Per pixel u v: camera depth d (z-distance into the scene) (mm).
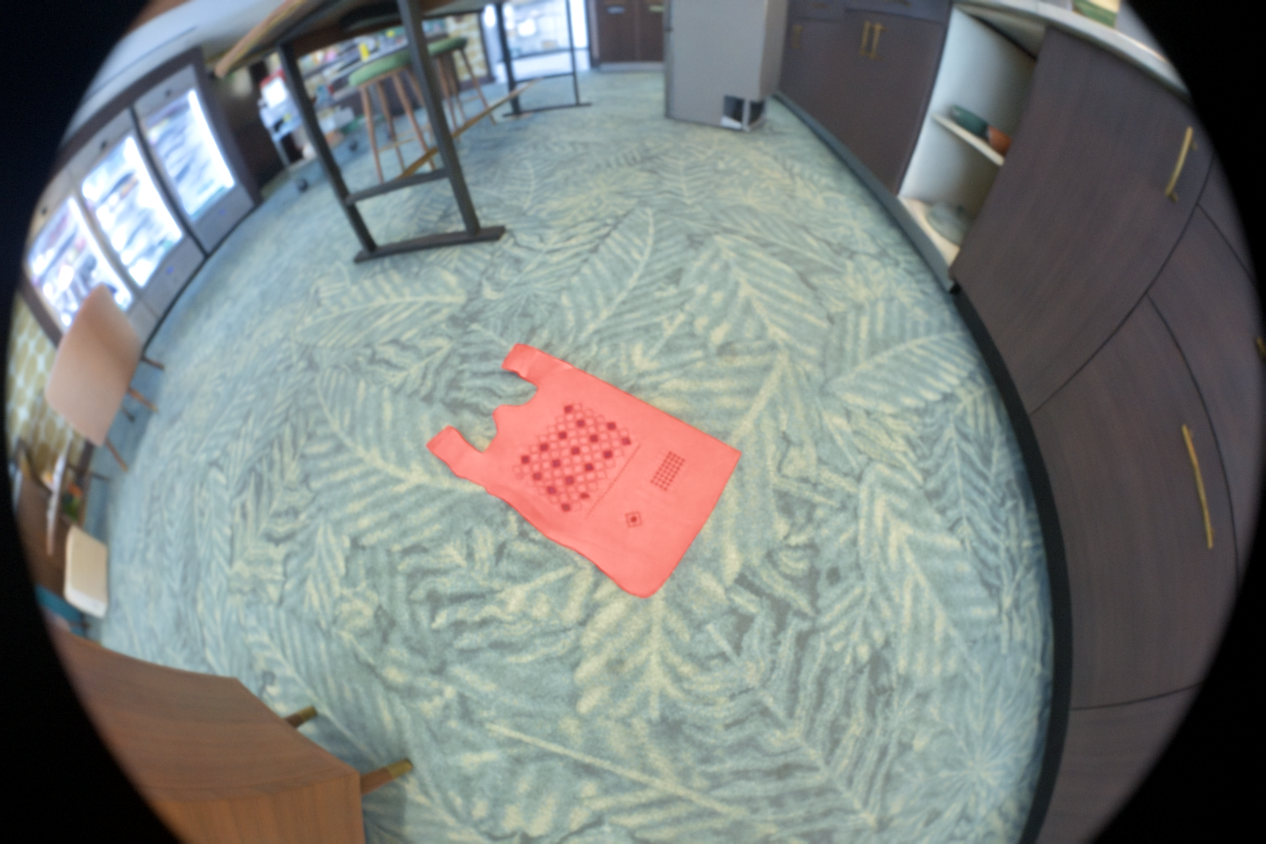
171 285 1297
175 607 343
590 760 354
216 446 632
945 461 566
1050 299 405
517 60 5155
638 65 2749
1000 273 548
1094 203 225
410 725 360
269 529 519
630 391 678
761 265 871
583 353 730
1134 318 192
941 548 479
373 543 525
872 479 563
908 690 360
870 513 531
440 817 268
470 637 452
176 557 425
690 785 327
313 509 553
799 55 1425
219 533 494
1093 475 295
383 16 538
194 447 629
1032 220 409
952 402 636
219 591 415
